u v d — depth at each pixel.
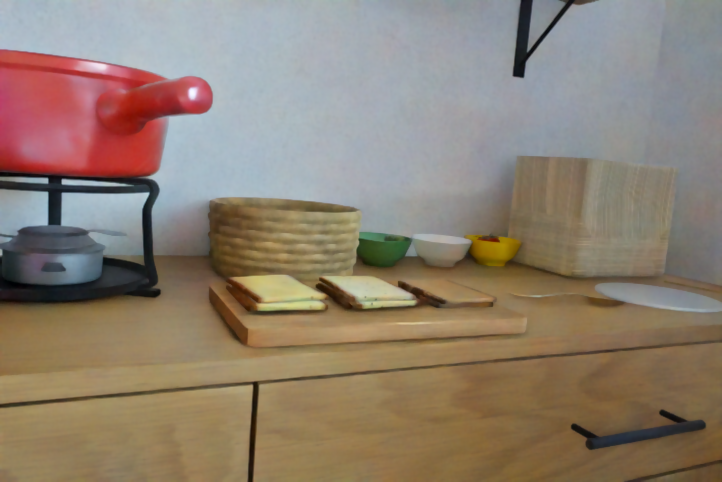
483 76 1.035
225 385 0.448
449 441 0.542
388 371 0.506
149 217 0.596
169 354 0.442
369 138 0.960
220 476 0.453
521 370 0.566
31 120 0.494
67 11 0.756
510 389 0.564
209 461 0.447
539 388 0.580
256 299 0.509
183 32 0.818
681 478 0.698
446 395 0.533
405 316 0.541
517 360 0.564
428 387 0.523
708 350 0.684
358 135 0.952
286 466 0.475
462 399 0.541
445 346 0.524
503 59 1.047
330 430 0.488
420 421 0.525
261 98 0.877
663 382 0.658
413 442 0.525
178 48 0.818
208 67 0.839
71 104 0.503
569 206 0.918
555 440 0.600
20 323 0.486
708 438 0.709
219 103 0.853
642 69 1.191
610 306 0.734
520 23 1.046
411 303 0.563
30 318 0.501
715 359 0.692
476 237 1.026
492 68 1.040
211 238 0.740
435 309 0.577
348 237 0.726
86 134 0.515
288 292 0.533
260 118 0.881
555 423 0.596
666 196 0.979
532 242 0.987
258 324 0.479
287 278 0.591
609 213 0.932
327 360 0.477
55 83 0.495
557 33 1.088
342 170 0.949
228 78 0.853
